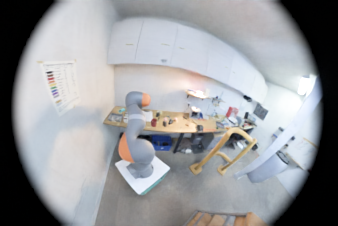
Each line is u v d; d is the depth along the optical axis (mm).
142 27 669
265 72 999
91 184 425
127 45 783
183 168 1324
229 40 857
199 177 1128
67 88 309
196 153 1684
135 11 547
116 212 370
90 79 605
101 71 786
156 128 1194
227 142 2044
